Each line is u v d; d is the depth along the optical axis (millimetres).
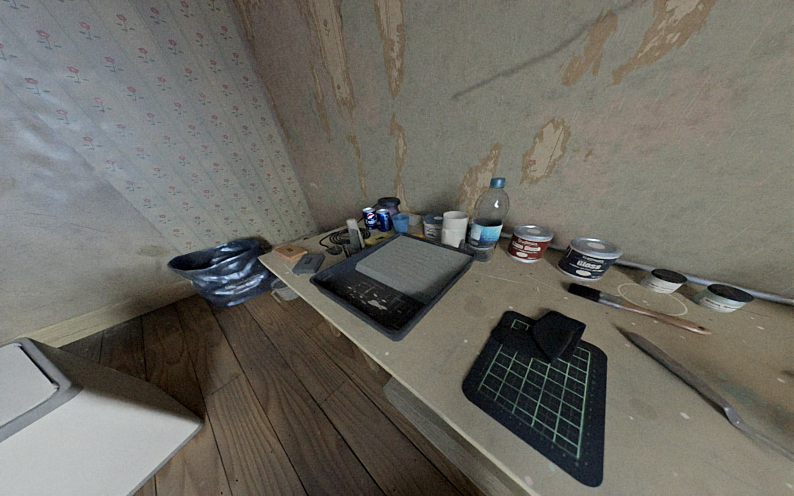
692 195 499
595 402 308
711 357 365
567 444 268
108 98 972
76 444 525
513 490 615
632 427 282
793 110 374
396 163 1022
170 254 1354
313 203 1900
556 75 530
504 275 594
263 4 999
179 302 1448
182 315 1337
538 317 455
